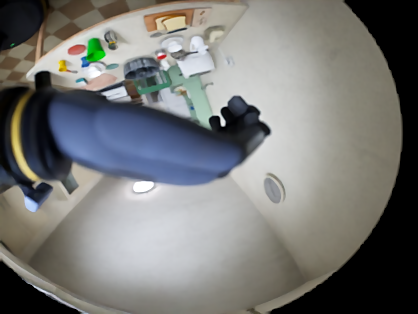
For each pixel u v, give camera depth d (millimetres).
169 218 1361
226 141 54
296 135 471
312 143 376
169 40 614
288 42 292
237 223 1006
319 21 103
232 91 999
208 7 342
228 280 388
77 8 476
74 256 681
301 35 215
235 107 100
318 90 277
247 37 497
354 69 94
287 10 178
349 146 186
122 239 1071
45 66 396
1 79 587
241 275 400
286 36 281
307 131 395
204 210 1362
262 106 684
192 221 1228
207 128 55
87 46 395
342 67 136
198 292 323
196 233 1034
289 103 459
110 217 1523
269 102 605
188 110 2774
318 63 222
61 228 1191
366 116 103
